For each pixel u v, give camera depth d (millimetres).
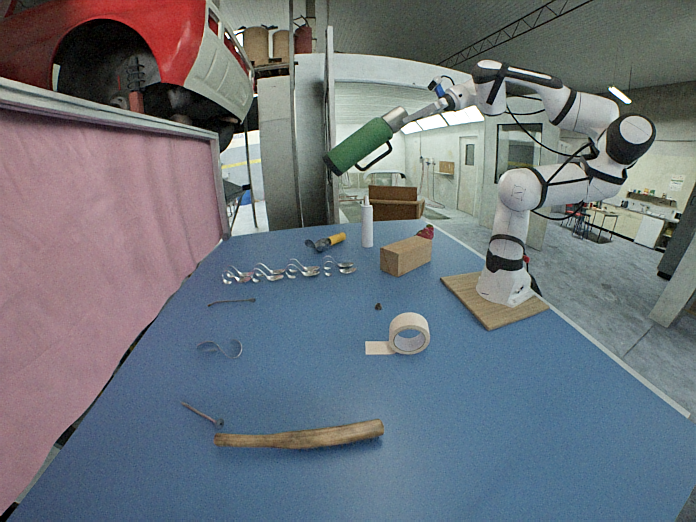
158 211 645
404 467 255
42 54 382
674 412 180
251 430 309
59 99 193
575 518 129
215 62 886
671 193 2714
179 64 678
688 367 744
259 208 6739
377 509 199
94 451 194
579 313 1617
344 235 1129
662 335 1072
